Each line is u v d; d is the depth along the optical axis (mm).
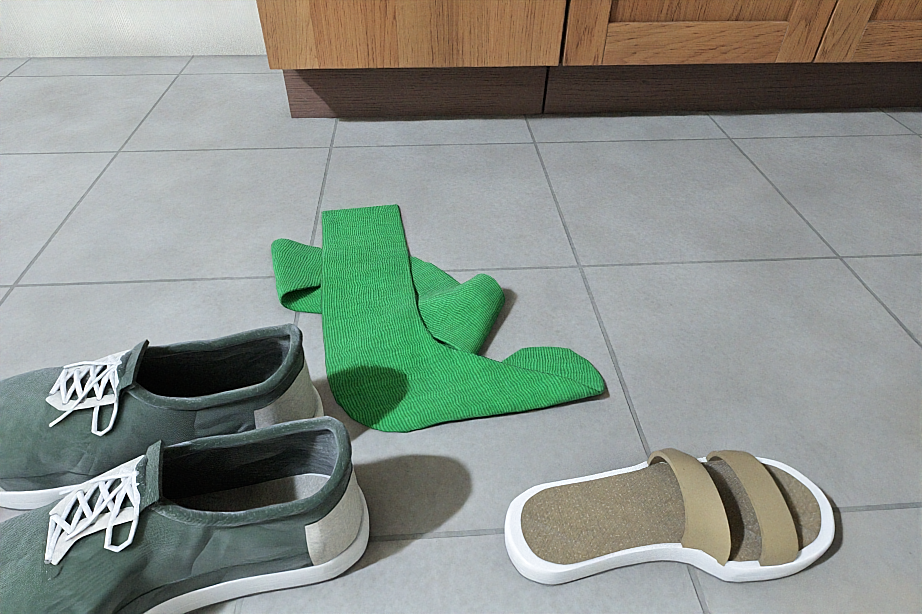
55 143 850
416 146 857
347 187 767
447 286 611
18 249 657
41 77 1038
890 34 822
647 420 489
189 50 1125
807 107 973
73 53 1114
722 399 507
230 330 564
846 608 379
